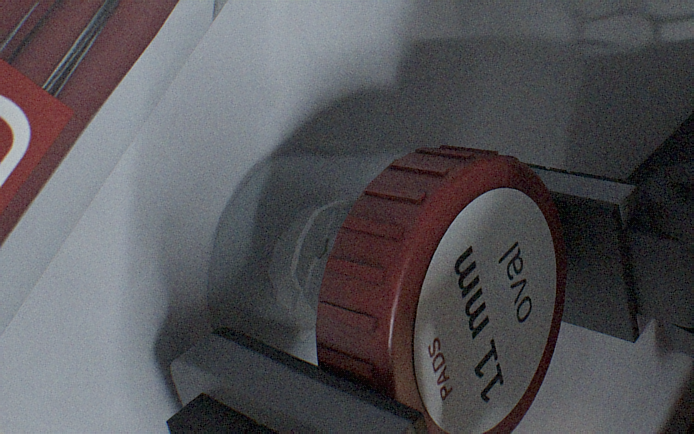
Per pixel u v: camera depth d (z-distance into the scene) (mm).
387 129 139
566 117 185
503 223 106
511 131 168
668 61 228
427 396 95
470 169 101
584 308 124
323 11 126
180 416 97
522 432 175
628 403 216
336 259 96
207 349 102
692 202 109
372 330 91
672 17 229
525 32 171
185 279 109
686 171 114
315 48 125
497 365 106
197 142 109
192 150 109
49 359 95
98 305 99
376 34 136
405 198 97
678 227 109
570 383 191
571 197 118
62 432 96
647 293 118
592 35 194
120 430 102
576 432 194
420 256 93
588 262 120
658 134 225
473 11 157
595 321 124
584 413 197
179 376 103
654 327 227
